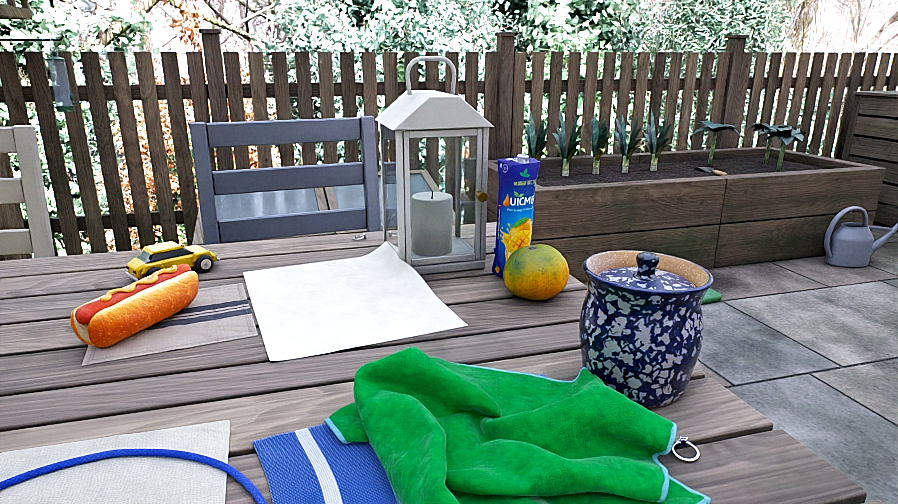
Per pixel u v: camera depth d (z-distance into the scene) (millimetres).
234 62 2868
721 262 3004
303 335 644
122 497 409
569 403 447
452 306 720
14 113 2684
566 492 395
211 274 824
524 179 757
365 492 414
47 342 630
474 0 6099
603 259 555
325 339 636
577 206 2677
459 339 637
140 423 492
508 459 414
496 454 425
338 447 461
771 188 2948
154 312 644
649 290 467
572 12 7262
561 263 717
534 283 705
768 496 412
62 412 507
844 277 2881
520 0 7956
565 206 2660
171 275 689
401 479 392
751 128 3806
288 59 5495
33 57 2640
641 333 482
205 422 494
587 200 2682
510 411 502
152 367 580
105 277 812
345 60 3004
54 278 809
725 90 3676
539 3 7200
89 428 486
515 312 704
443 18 5490
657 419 441
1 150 1266
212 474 431
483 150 789
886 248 3310
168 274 687
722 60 3598
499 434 454
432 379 474
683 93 3599
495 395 525
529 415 449
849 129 3866
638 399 505
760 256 3063
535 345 624
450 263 828
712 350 2172
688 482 425
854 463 1574
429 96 746
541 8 6975
